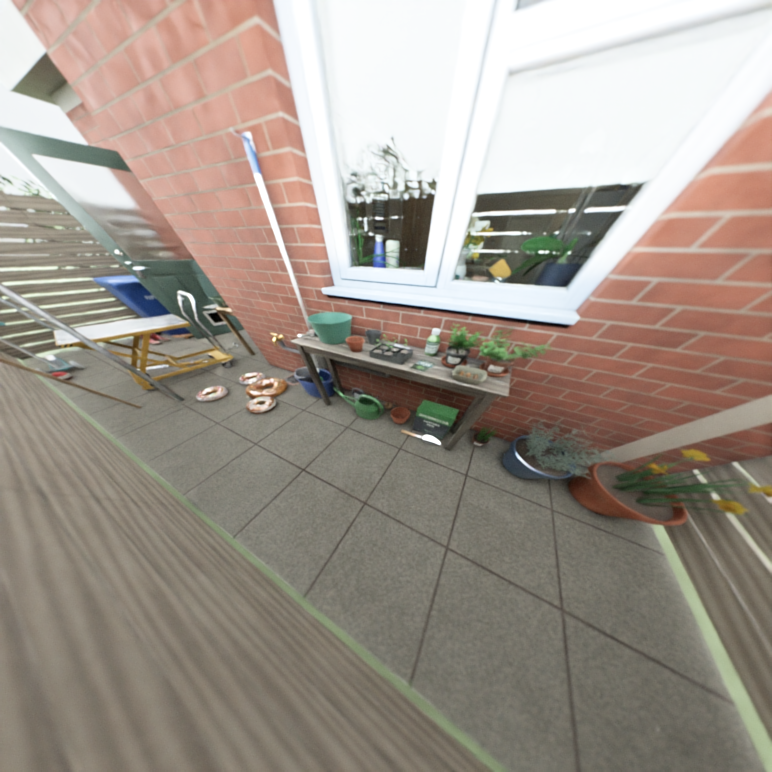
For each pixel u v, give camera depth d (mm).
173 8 513
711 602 677
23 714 218
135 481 882
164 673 315
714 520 758
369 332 1039
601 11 348
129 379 1841
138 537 566
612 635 656
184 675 325
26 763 194
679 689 576
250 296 1333
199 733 277
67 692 247
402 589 735
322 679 452
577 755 498
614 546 856
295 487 1040
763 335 505
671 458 890
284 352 1755
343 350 974
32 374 1773
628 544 863
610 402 814
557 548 847
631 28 349
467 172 554
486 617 683
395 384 1387
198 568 586
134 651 320
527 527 909
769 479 687
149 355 2247
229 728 294
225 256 1140
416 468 1145
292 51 525
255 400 1530
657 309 551
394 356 885
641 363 664
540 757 495
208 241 1107
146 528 621
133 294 2211
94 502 606
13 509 441
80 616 325
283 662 441
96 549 458
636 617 689
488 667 600
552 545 855
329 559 803
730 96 355
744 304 481
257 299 1325
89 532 492
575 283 634
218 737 280
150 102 702
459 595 725
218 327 2750
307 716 365
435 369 835
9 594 305
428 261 758
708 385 631
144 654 330
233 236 1003
